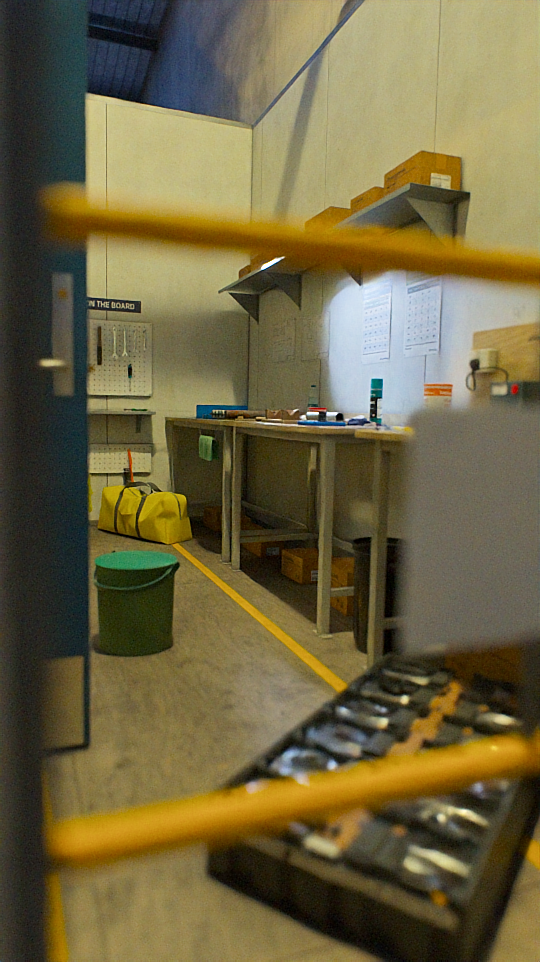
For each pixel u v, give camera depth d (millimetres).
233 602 3166
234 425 3566
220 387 5376
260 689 2183
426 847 1193
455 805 1324
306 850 1176
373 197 3091
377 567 2285
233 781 1355
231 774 1669
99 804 1532
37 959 379
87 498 1717
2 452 346
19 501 352
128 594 2416
